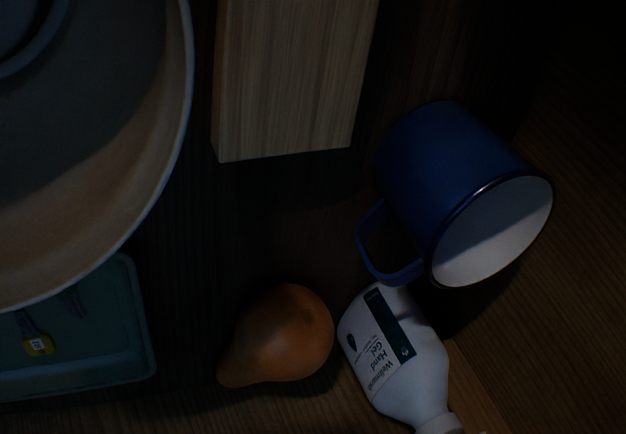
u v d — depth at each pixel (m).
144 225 0.296
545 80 0.335
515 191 0.326
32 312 0.298
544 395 0.364
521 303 0.385
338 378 0.467
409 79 0.300
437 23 0.280
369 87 0.293
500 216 0.336
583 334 0.327
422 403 0.363
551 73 0.329
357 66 0.256
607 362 0.306
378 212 0.333
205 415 0.414
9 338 0.304
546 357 0.362
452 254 0.333
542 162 0.350
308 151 0.281
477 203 0.350
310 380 0.460
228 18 0.214
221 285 0.355
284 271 0.371
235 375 0.373
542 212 0.306
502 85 0.332
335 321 0.440
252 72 0.236
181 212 0.300
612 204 0.296
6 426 0.356
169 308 0.351
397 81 0.298
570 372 0.339
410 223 0.295
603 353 0.310
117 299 0.320
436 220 0.273
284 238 0.348
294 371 0.335
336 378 0.466
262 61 0.234
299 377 0.343
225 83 0.235
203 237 0.320
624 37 0.267
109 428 0.384
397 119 0.317
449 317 0.475
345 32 0.240
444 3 0.273
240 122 0.252
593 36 0.289
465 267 0.326
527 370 0.382
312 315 0.347
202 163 0.284
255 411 0.427
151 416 0.402
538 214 0.310
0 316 0.289
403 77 0.297
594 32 0.287
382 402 0.386
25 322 0.297
